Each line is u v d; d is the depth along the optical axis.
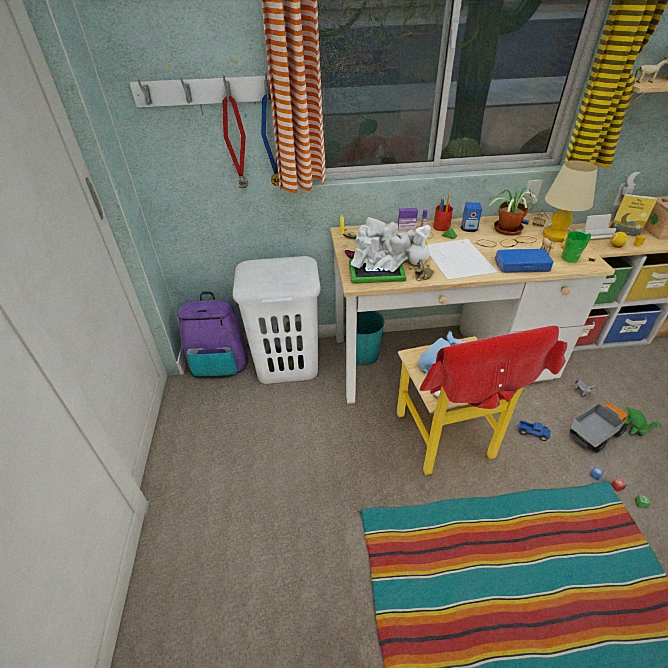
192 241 2.086
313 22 1.503
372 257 1.777
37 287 1.257
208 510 1.773
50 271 1.330
